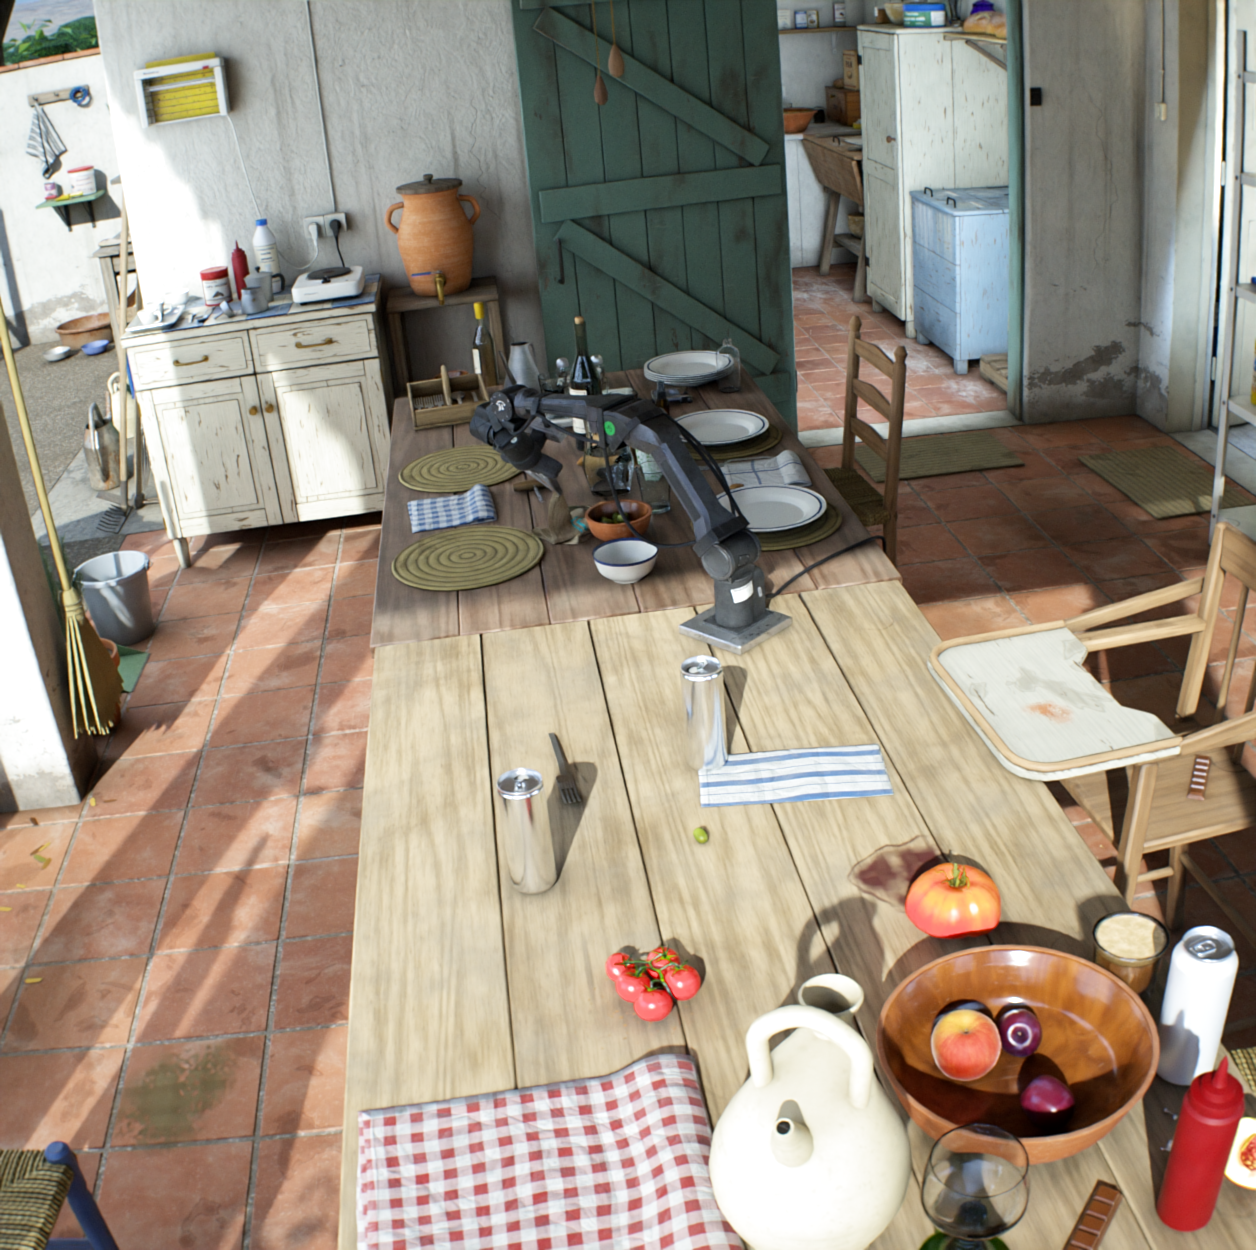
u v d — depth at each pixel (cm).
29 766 327.4
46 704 321.0
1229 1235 111.0
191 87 435.7
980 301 581.9
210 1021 258.1
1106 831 200.7
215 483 453.1
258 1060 247.5
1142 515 443.0
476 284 468.1
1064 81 473.2
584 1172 127.0
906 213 627.0
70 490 557.5
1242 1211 113.2
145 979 270.9
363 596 434.6
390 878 173.8
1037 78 471.7
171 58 430.6
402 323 478.4
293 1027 255.9
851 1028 102.6
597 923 162.7
